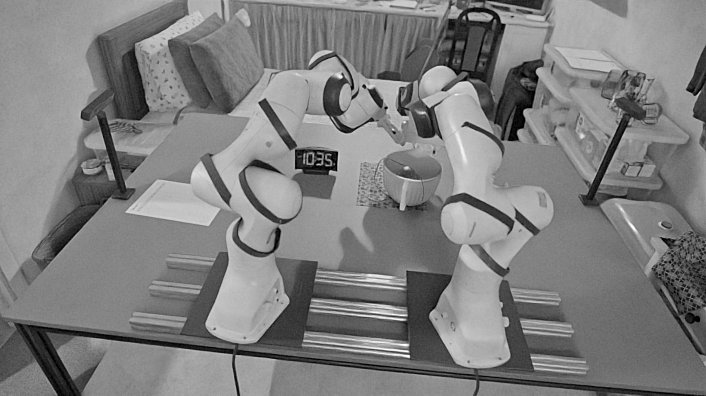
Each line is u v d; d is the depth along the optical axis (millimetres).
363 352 1040
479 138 930
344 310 1121
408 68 3389
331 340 1038
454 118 962
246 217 910
